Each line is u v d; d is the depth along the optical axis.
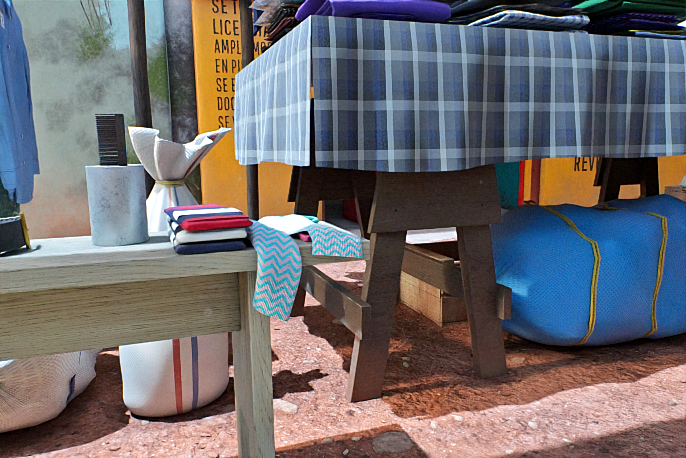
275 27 1.487
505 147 1.039
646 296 1.290
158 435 1.005
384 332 1.119
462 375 1.240
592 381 1.201
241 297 0.761
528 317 1.261
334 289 1.213
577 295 1.242
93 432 1.017
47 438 0.999
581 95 1.065
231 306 0.778
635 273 1.254
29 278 0.601
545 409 1.082
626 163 2.094
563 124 1.059
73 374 1.023
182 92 2.909
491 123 1.028
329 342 1.461
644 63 1.126
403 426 1.021
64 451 0.955
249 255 0.682
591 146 1.094
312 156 1.632
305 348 1.423
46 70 2.612
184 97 2.916
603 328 1.285
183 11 2.855
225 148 2.942
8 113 1.348
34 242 0.757
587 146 1.076
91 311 0.715
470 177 1.115
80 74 2.665
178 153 1.035
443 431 1.001
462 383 1.200
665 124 1.152
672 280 1.336
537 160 3.715
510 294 1.183
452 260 1.543
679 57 1.152
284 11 1.348
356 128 0.939
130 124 2.771
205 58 2.838
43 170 2.669
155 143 0.998
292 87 0.987
